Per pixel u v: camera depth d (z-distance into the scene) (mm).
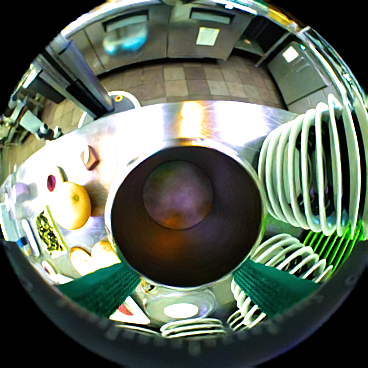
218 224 125
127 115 162
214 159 78
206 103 176
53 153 143
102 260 133
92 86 400
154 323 183
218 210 143
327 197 114
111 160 163
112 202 53
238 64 1094
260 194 62
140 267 61
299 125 103
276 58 792
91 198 160
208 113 177
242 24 362
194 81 1042
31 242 109
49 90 487
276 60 815
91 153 147
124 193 65
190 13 299
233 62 1085
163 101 1018
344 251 74
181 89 1031
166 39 591
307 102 756
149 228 128
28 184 128
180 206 167
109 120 159
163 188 163
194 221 170
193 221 170
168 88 1015
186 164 166
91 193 160
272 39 738
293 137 101
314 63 355
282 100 1172
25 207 124
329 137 57
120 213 65
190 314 127
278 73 922
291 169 101
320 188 62
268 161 139
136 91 978
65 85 267
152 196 162
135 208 111
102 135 159
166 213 165
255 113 188
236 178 80
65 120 870
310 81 557
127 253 60
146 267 65
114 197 53
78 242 157
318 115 61
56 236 141
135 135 166
